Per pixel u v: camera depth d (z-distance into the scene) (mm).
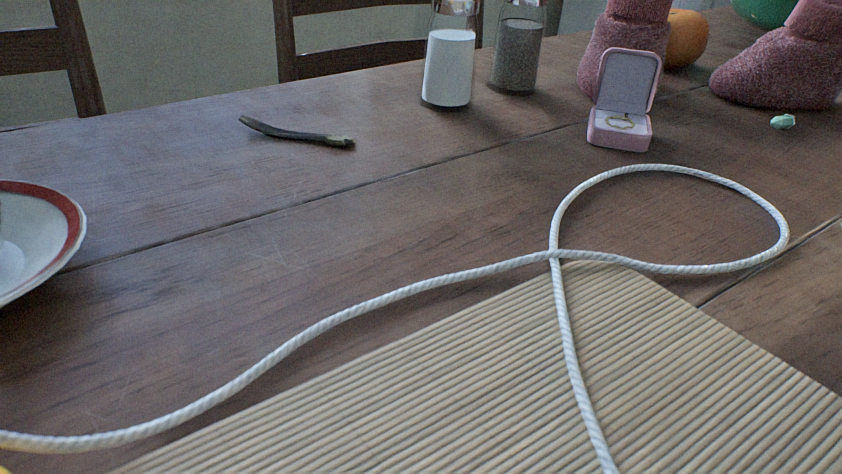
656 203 357
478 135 422
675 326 259
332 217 324
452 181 365
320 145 395
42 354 231
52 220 282
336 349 242
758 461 204
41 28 652
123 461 195
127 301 259
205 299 263
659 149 421
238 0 1530
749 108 500
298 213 325
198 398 218
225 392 215
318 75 980
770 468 202
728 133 453
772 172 402
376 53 1022
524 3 454
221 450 195
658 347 247
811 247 327
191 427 208
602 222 336
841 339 266
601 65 437
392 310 264
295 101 454
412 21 1876
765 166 409
